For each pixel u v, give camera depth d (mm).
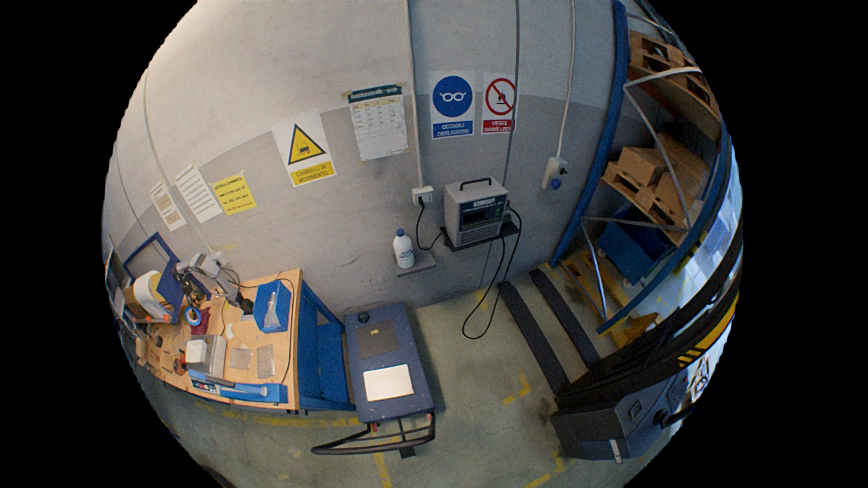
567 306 1571
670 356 282
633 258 1463
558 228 1677
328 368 1258
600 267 1818
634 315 1310
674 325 478
